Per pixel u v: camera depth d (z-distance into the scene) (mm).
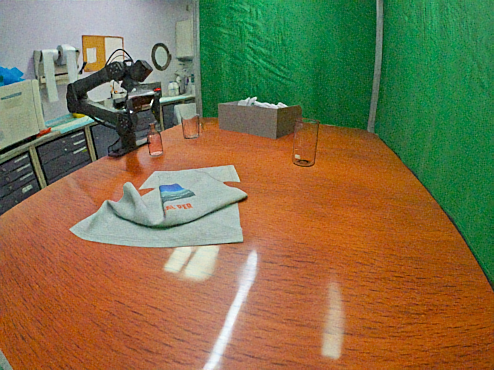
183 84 3476
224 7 1065
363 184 529
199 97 1327
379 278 265
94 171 612
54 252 288
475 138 302
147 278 271
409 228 359
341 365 166
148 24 2339
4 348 111
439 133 451
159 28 2564
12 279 210
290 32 1043
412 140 618
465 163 338
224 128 1052
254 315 229
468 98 309
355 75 1048
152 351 179
